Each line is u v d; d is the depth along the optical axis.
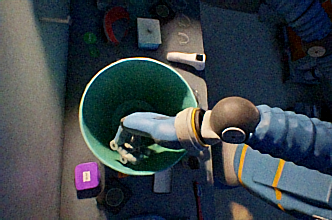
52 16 0.471
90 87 0.394
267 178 0.812
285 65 1.976
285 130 0.238
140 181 0.612
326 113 1.721
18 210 0.313
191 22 0.773
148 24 0.641
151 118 0.368
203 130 0.289
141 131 0.354
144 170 0.418
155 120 0.353
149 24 0.642
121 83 0.535
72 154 0.566
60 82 0.536
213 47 1.738
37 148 0.387
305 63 1.673
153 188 0.607
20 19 0.319
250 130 0.249
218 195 1.514
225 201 1.523
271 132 0.241
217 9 1.827
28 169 0.349
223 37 1.792
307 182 0.651
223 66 1.736
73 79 0.602
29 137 0.353
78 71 0.610
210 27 1.765
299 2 0.484
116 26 0.674
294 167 0.729
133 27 0.693
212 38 1.751
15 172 0.305
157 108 0.648
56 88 0.502
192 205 0.649
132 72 0.491
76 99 0.595
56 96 0.502
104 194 0.557
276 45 1.985
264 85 1.845
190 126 0.289
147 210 0.603
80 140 0.579
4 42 0.275
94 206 0.561
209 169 0.690
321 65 0.587
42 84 0.412
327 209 0.586
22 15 0.325
